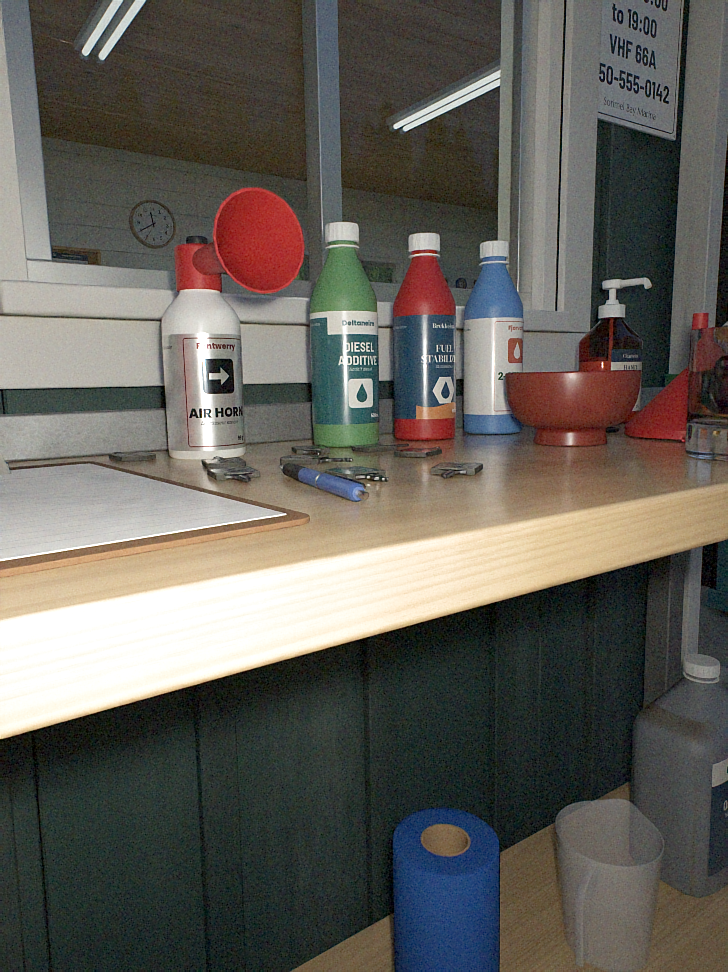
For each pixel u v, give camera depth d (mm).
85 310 687
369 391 655
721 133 1204
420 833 675
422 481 438
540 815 1260
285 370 835
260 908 939
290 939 973
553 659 1235
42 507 353
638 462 509
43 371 686
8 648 196
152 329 741
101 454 629
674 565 1094
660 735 906
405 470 491
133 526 302
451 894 619
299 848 965
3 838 727
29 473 487
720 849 898
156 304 725
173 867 860
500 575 305
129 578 235
